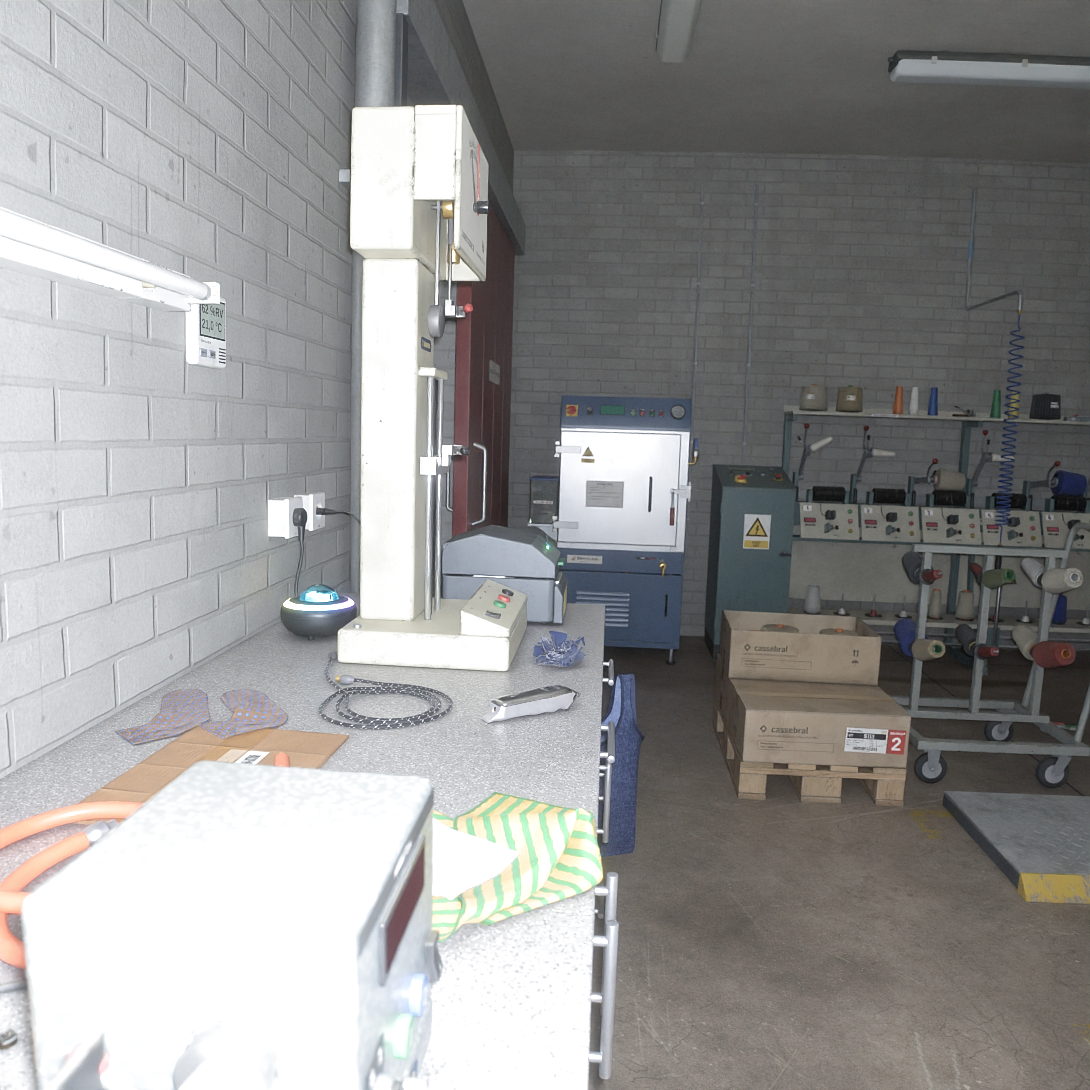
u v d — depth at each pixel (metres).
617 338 5.449
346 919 0.362
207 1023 0.361
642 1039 1.818
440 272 1.616
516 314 5.483
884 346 5.316
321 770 0.520
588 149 5.296
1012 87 4.056
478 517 3.912
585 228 5.383
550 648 1.506
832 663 3.383
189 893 0.375
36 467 0.994
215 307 1.387
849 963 2.104
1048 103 4.217
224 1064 0.347
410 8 2.126
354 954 0.357
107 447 1.139
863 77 4.053
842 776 3.050
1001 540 4.930
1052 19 3.362
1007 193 5.142
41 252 0.917
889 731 3.021
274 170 1.652
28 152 0.946
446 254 1.661
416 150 1.361
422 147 1.360
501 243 4.305
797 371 5.380
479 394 3.795
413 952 0.474
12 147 0.919
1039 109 4.303
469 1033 0.565
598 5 3.466
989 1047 1.794
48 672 1.030
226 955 0.356
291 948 0.353
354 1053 0.362
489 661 1.442
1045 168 5.104
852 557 5.397
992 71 3.692
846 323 5.319
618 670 4.762
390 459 1.501
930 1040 1.819
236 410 1.538
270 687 1.318
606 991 0.809
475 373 3.661
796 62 3.928
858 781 3.271
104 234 1.106
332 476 2.097
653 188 5.319
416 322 1.472
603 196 5.350
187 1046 0.364
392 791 0.494
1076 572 3.181
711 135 4.964
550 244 5.413
